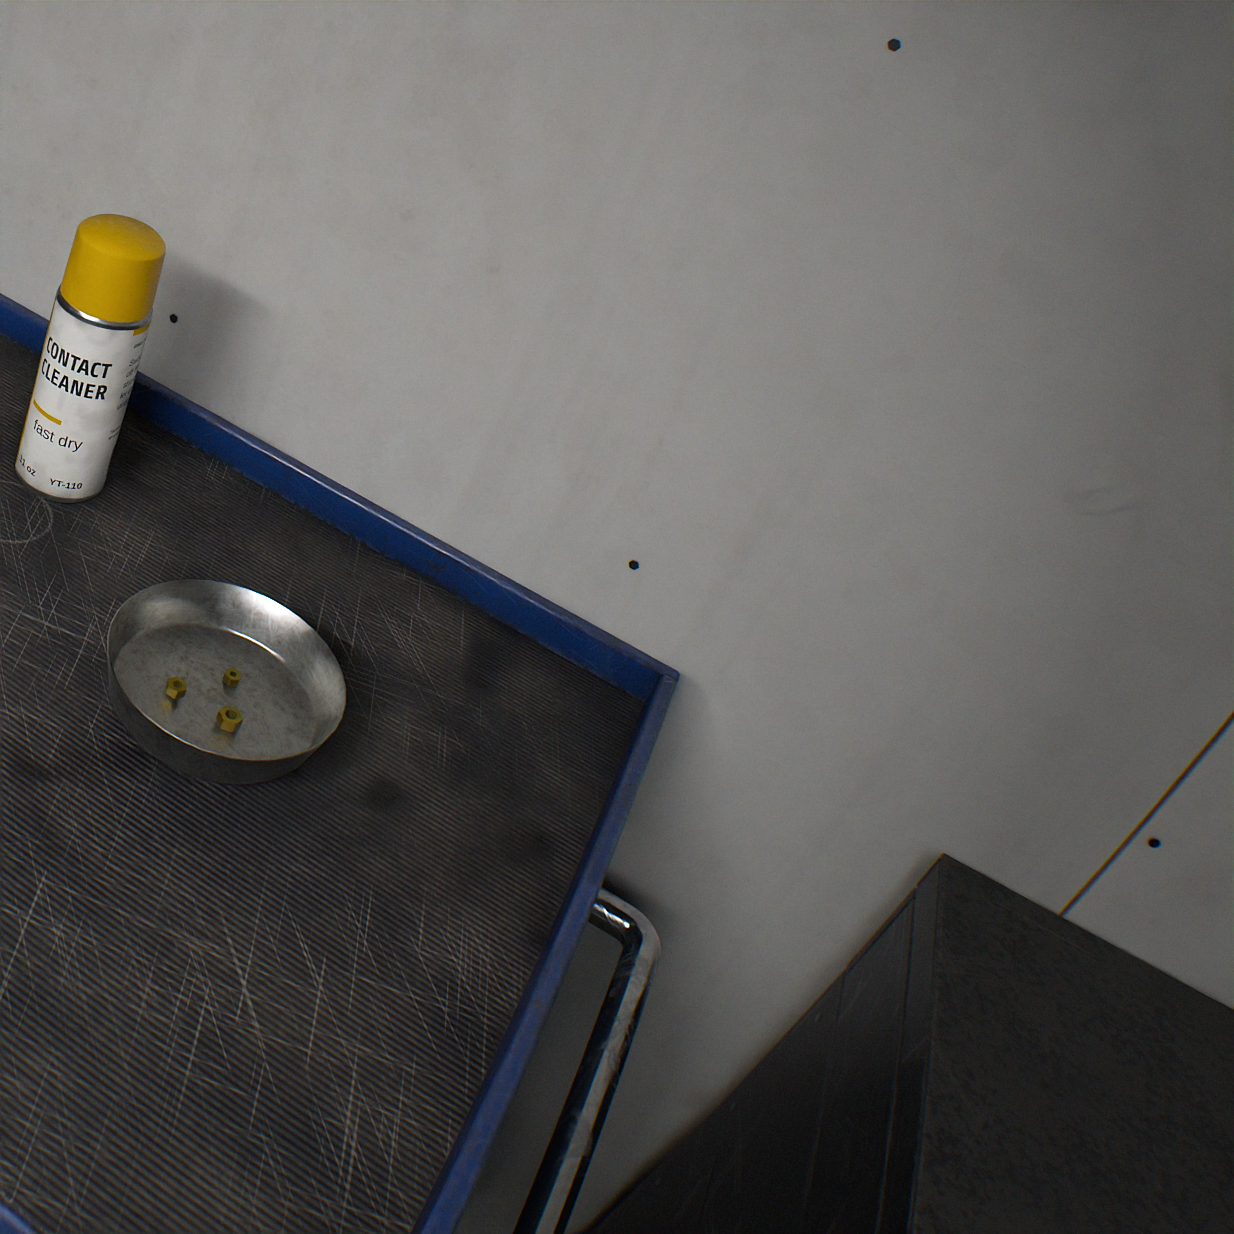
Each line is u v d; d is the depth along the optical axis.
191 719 0.716
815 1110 0.699
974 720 0.770
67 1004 0.553
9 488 0.890
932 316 0.729
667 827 0.918
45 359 0.858
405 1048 0.567
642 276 0.827
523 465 0.910
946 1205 0.516
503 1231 1.120
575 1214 1.065
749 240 0.782
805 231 0.761
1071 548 0.712
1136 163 0.644
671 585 0.870
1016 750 0.757
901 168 0.719
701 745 0.886
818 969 0.874
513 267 0.876
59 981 0.563
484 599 0.886
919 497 0.759
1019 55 0.666
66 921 0.593
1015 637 0.743
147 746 0.684
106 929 0.594
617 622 0.900
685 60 0.775
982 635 0.755
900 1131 0.576
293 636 0.772
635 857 0.939
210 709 0.726
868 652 0.801
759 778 0.866
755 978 0.906
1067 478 0.705
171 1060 0.539
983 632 0.754
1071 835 0.747
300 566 0.889
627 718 0.819
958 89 0.690
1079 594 0.715
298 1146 0.513
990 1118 0.564
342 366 0.972
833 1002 0.780
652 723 0.774
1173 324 0.651
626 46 0.793
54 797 0.660
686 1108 0.970
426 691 0.801
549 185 0.846
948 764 0.786
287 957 0.602
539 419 0.894
